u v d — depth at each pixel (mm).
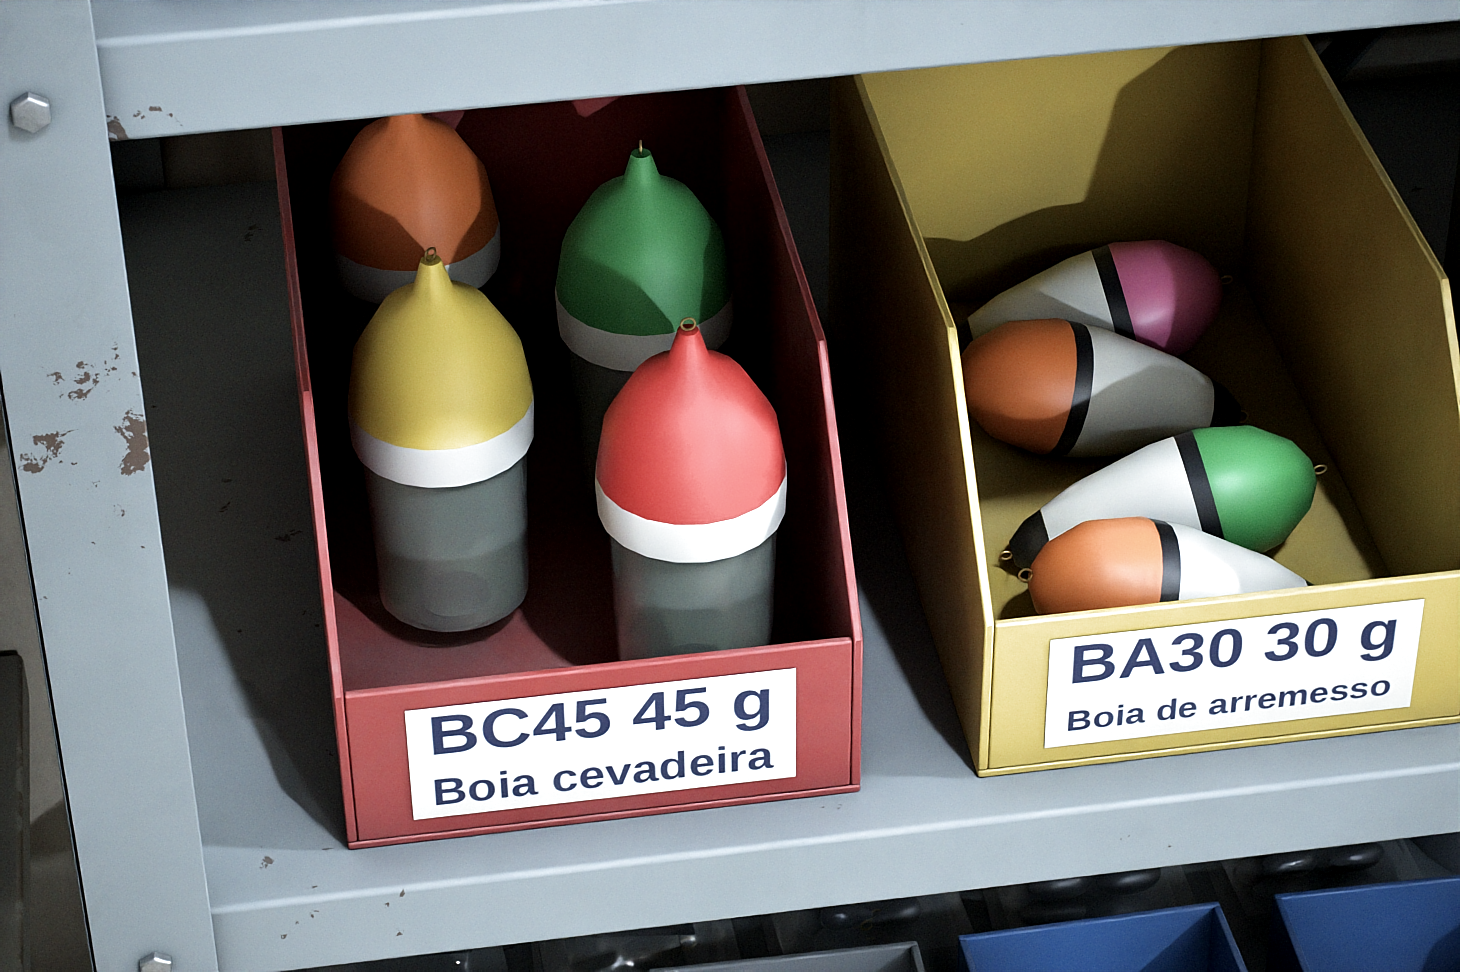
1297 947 1307
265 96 852
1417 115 1346
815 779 1035
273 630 1104
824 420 1017
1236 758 1052
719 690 1009
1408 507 1090
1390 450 1102
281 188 1085
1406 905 1340
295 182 1170
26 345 878
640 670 1000
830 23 865
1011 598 1109
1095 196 1224
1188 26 882
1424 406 1065
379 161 1103
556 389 1201
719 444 998
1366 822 1056
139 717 953
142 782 966
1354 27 890
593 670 998
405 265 1110
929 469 1072
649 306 1077
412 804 1016
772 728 1020
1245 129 1217
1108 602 1051
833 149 1190
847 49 870
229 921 1007
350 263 1117
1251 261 1237
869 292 1147
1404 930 1348
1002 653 1018
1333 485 1154
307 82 852
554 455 1171
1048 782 1044
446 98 860
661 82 867
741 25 862
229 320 1242
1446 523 1056
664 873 1023
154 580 926
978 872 1043
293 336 1116
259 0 852
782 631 1097
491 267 1130
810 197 1303
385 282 1114
